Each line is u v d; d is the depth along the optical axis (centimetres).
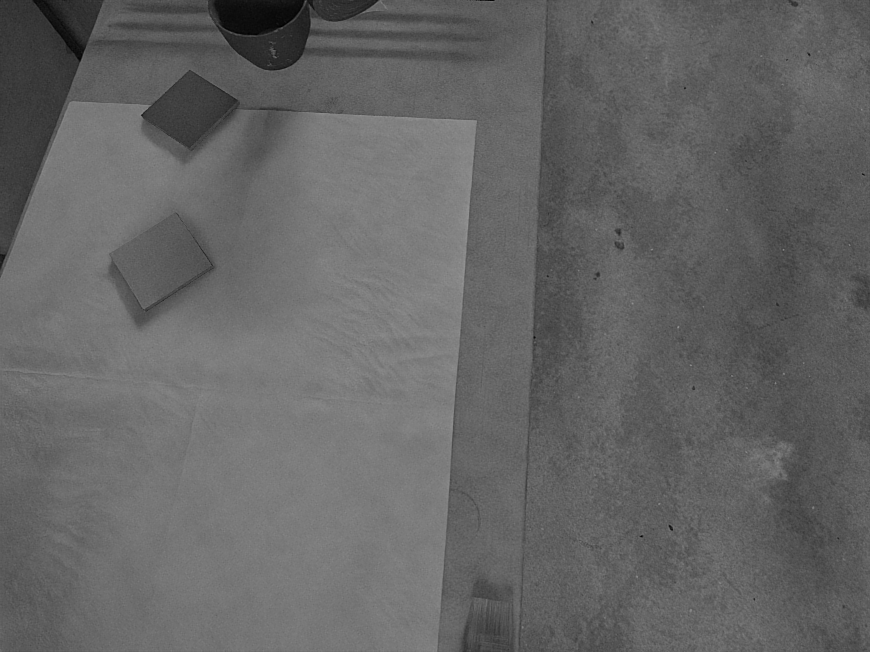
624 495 132.2
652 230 154.6
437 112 84.9
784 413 136.6
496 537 64.7
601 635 122.8
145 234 79.0
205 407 71.1
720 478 132.4
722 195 157.1
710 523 129.3
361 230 78.7
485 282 75.3
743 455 133.9
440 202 79.6
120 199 82.3
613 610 124.3
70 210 82.1
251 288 76.5
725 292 147.6
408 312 74.2
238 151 84.1
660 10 180.2
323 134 84.3
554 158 163.7
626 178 160.4
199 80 87.8
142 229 80.4
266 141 84.4
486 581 63.2
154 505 67.6
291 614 63.0
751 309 145.7
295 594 63.6
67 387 72.9
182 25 93.1
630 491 132.4
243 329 74.6
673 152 162.5
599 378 141.7
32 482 69.1
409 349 72.5
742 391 138.9
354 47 89.8
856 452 132.9
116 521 67.2
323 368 72.1
